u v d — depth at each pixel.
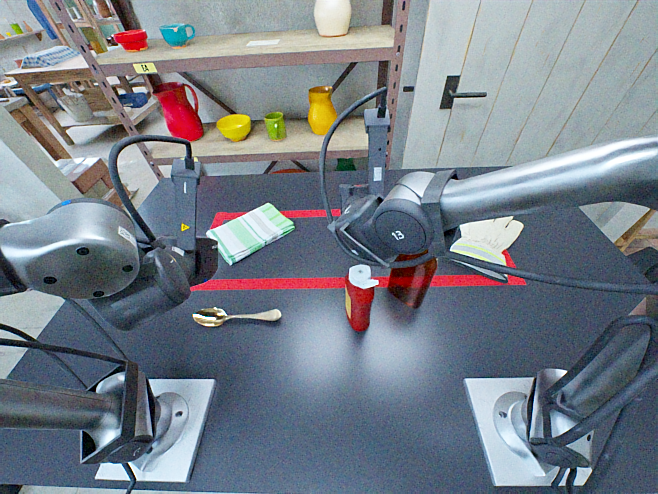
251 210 0.905
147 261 0.262
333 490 0.416
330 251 0.761
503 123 1.010
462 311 0.616
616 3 0.739
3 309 1.622
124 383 0.388
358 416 0.483
